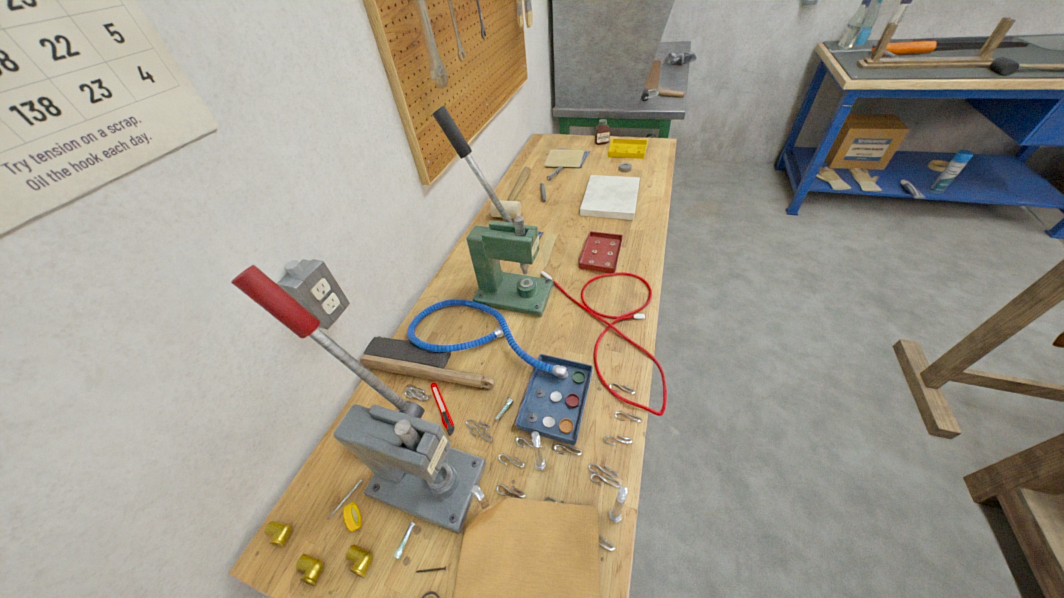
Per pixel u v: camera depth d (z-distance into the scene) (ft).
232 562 2.075
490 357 2.785
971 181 7.415
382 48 2.459
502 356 2.780
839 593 3.809
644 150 4.786
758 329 6.151
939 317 5.949
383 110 2.614
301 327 1.468
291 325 1.455
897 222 7.609
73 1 1.196
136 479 1.582
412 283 3.307
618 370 2.593
